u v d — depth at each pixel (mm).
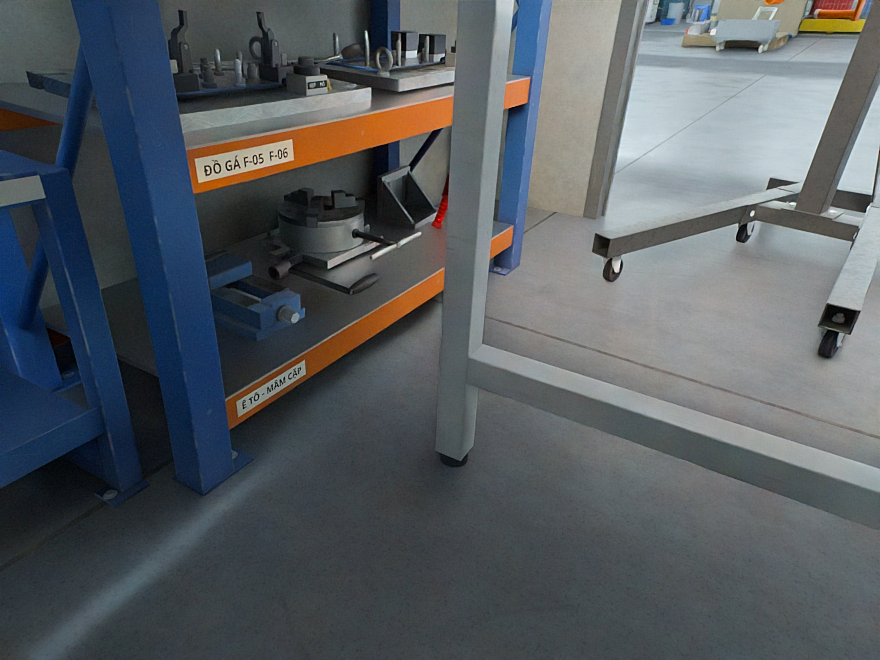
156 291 832
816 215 1871
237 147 856
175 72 956
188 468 974
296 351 1100
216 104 922
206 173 825
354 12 1702
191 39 1324
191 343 872
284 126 932
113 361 897
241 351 1094
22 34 1079
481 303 933
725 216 1911
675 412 843
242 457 1054
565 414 897
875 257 1584
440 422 1028
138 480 997
